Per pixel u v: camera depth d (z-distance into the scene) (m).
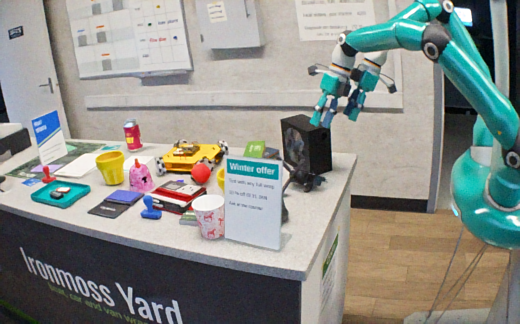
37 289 1.560
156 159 1.406
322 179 1.177
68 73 3.626
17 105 3.965
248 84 2.772
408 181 2.413
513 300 0.893
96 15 3.193
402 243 2.178
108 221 1.164
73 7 3.287
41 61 3.492
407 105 2.251
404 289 1.804
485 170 0.938
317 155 1.206
